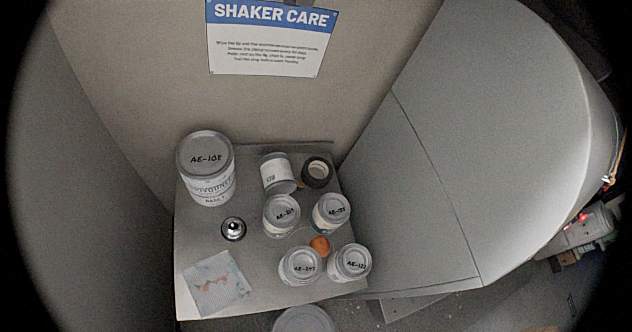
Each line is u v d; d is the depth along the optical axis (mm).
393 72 676
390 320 861
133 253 685
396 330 1268
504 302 1531
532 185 290
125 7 334
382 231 718
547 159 265
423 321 1334
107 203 560
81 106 439
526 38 273
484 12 336
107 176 574
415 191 572
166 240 1080
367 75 668
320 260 590
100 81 445
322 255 678
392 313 882
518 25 280
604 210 1256
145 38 406
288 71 596
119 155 661
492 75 348
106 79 448
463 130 425
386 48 591
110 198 581
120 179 660
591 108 205
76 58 370
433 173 511
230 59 521
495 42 329
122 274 575
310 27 497
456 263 436
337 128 871
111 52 399
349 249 627
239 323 1100
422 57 515
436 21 454
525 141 300
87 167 470
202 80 551
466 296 1505
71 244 365
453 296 1486
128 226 682
